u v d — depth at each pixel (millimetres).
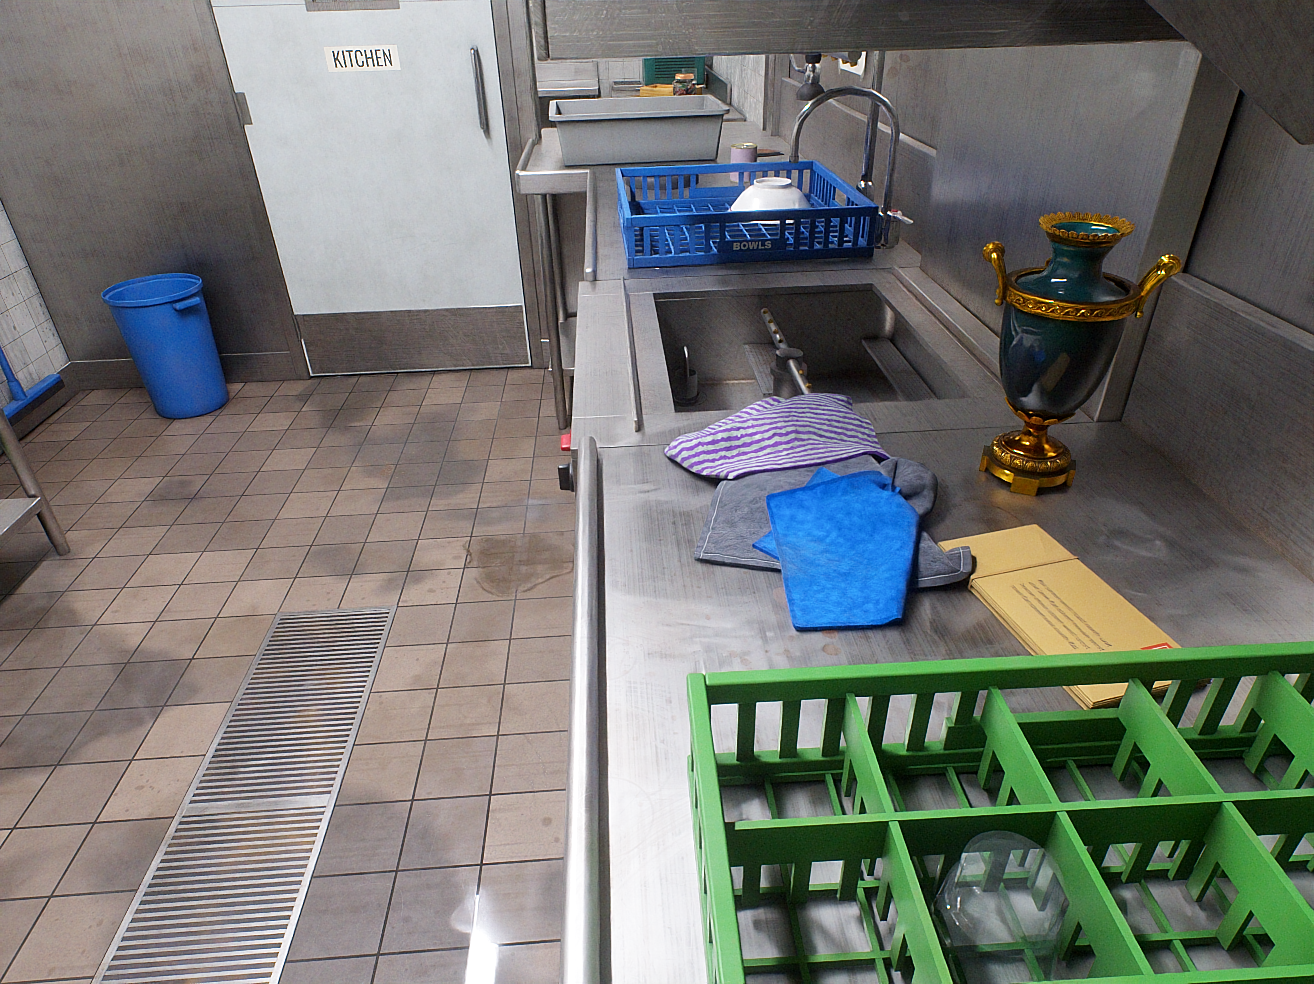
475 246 3117
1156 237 925
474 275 3175
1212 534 832
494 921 1391
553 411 3043
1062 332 797
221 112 2825
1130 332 984
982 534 818
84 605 2137
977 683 545
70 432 2987
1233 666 548
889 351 1533
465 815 1570
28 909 1428
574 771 574
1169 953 480
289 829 1552
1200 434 901
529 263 3157
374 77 2799
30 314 3041
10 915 1420
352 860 1495
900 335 1532
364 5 2687
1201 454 901
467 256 3135
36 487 2221
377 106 2846
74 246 3022
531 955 1341
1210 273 913
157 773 1671
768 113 3008
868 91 1577
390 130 2888
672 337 1566
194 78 2766
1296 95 724
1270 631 709
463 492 2571
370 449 2825
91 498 2591
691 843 548
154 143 2861
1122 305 778
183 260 3074
